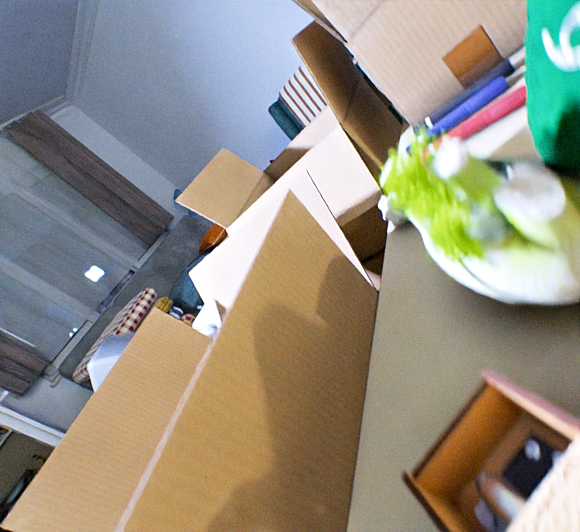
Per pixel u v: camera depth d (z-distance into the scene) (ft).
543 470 0.404
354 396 0.972
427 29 1.302
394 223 1.108
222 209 2.616
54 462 1.482
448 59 1.349
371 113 2.112
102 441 1.606
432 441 0.581
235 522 0.583
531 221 0.353
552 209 0.330
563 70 0.334
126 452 1.630
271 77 8.249
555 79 0.346
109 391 1.726
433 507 0.408
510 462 0.434
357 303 1.160
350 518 0.608
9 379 6.846
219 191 2.722
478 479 0.441
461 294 0.737
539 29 0.351
